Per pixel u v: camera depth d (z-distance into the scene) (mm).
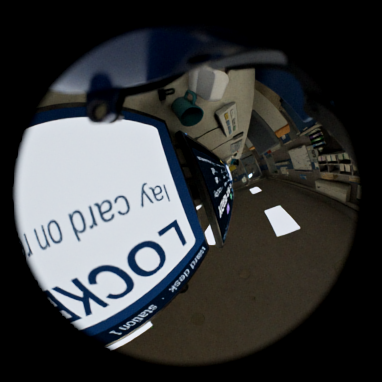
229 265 891
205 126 310
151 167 80
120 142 51
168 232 79
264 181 3899
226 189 379
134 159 64
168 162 103
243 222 1894
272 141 261
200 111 148
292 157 838
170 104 141
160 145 97
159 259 59
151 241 61
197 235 117
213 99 83
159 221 74
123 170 54
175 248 78
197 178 174
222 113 199
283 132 327
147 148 79
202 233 129
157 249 62
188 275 77
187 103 118
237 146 709
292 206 833
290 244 360
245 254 920
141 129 73
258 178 4232
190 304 368
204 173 190
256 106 335
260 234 1094
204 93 78
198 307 298
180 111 133
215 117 250
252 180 4575
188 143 173
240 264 785
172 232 83
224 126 291
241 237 1410
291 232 485
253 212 2002
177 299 479
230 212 336
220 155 923
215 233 182
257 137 404
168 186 95
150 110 136
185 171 670
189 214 114
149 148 81
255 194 3113
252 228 1433
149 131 83
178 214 97
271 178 3084
